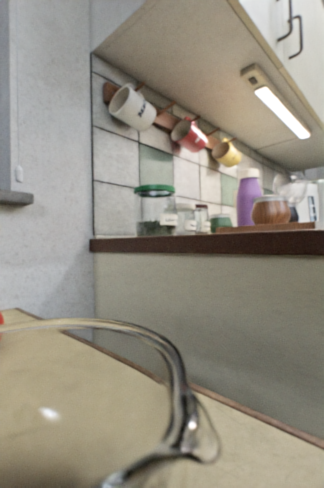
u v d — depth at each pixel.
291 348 0.325
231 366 0.381
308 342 0.312
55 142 0.570
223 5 0.515
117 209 0.677
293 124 0.982
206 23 0.557
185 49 0.631
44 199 0.549
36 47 0.546
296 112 0.938
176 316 0.452
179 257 0.447
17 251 0.507
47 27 0.565
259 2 0.581
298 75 0.795
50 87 0.565
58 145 0.575
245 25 0.566
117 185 0.681
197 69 0.705
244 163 1.238
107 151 0.659
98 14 0.613
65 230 0.581
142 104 0.623
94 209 0.628
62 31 0.590
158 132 0.801
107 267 0.589
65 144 0.587
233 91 0.810
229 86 0.784
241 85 0.780
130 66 0.688
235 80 0.755
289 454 0.145
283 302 0.332
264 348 0.348
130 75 0.725
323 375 0.302
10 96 0.506
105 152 0.655
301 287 0.317
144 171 0.753
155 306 0.486
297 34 0.801
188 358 0.434
